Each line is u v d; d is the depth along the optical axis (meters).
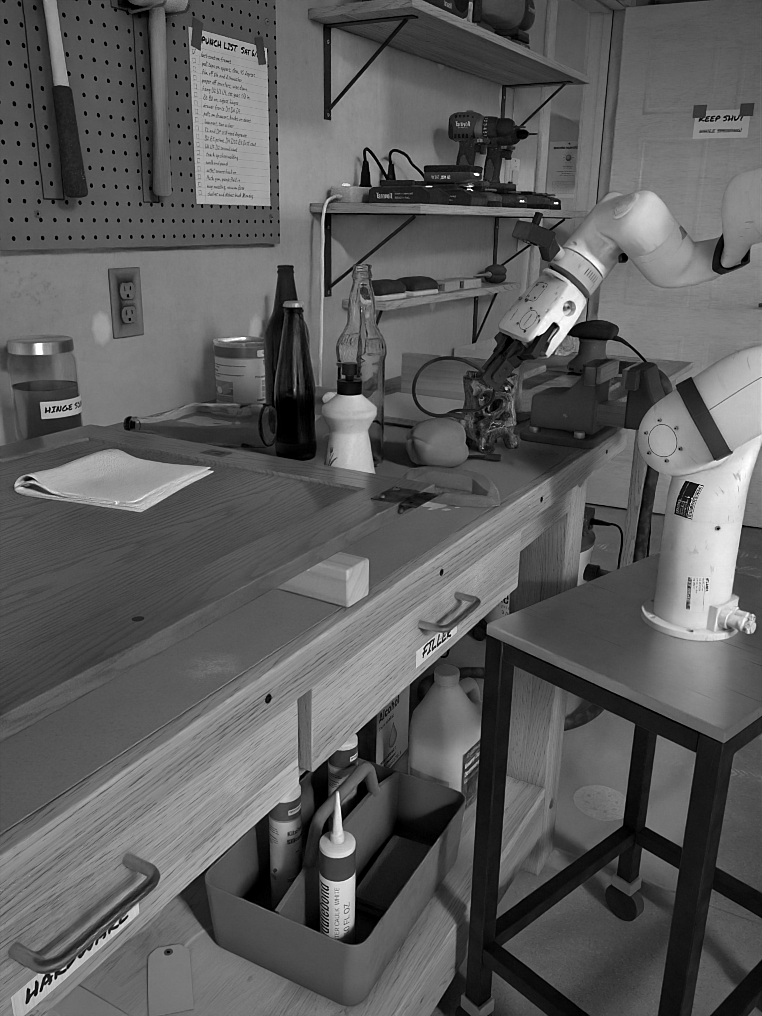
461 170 2.007
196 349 1.658
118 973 1.262
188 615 0.658
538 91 2.857
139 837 0.639
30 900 0.514
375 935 1.196
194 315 1.638
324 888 1.216
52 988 0.587
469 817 1.602
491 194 2.223
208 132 1.551
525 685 1.651
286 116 1.771
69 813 0.530
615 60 3.547
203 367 1.684
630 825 1.581
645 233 1.134
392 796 1.516
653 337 3.723
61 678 0.566
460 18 1.831
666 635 1.146
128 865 0.625
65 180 1.260
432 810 1.513
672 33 3.388
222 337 1.717
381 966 1.251
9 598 0.694
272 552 0.784
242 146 1.634
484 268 2.726
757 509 3.740
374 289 2.023
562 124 4.616
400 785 1.534
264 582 0.735
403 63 2.119
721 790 0.965
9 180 1.231
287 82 1.756
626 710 1.028
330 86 1.875
